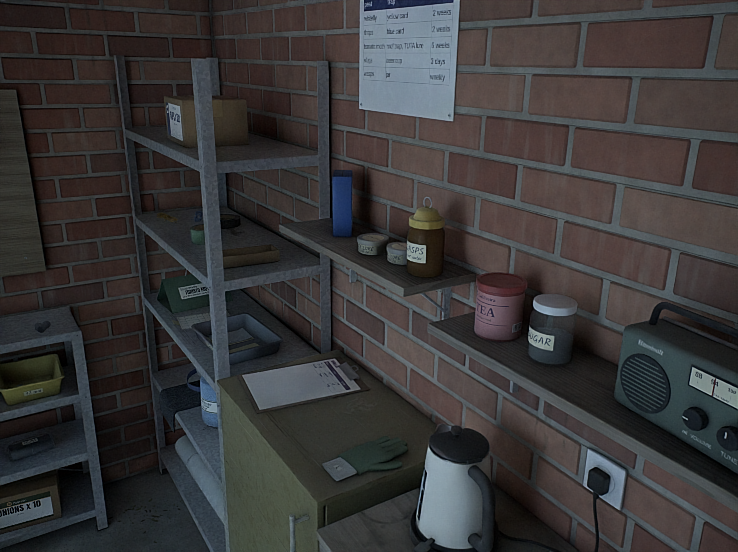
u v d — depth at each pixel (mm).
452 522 1228
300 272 1954
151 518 2649
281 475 1524
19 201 2337
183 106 1922
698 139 954
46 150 2364
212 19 2543
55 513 2489
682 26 946
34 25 2241
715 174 937
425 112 1484
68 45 2310
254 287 2637
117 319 2673
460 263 1471
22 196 2338
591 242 1142
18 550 2483
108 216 2544
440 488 1225
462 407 1553
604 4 1047
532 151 1224
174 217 2483
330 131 1884
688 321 1010
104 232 2549
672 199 1001
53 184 2407
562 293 1219
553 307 1093
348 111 1779
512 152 1269
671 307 927
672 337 920
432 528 1251
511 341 1222
